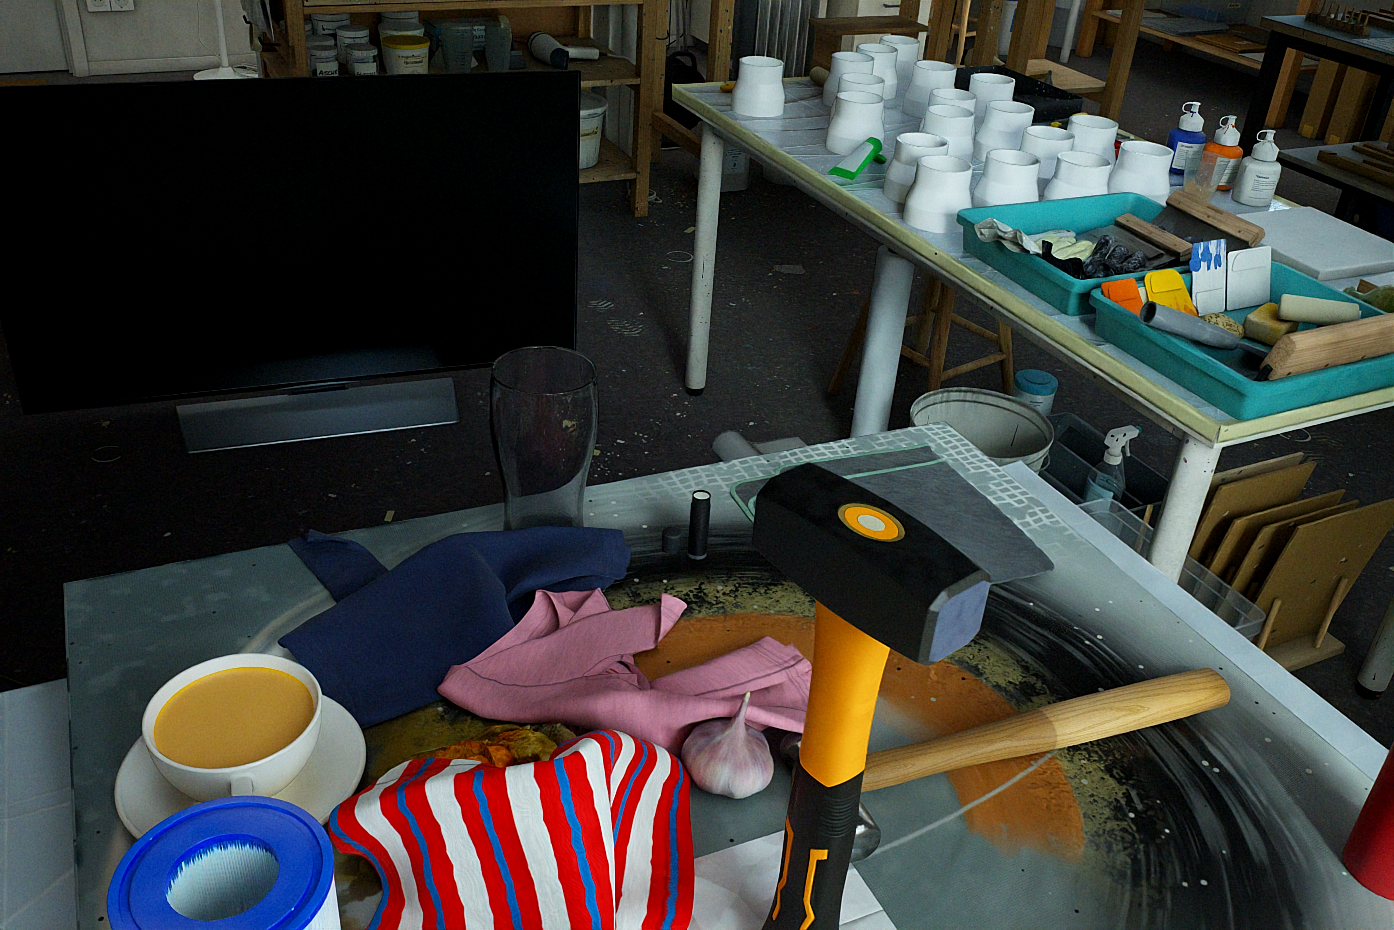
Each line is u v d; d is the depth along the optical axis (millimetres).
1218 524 2208
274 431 2705
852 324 3411
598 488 1087
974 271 1861
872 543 515
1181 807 804
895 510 538
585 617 902
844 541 517
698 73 4614
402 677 850
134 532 2370
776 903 658
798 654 897
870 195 2134
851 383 3106
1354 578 2235
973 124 2385
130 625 889
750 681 865
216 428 2700
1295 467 2209
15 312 2532
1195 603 1073
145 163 2474
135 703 823
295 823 642
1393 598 2105
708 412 2927
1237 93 6054
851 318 3445
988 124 2326
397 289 2795
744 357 3192
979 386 3140
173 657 864
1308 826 798
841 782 588
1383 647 2134
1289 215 2136
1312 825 799
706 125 2652
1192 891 745
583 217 3979
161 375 2707
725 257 3768
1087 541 1067
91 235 2508
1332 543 2095
